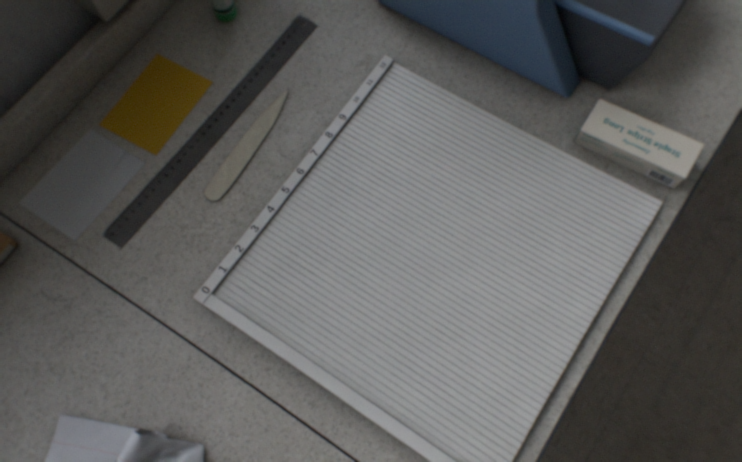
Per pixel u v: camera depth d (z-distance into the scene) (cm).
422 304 57.6
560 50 61.9
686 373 139.7
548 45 60.5
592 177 61.4
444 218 60.5
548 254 58.8
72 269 60.7
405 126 64.2
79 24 66.7
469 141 63.3
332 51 68.5
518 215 60.3
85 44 64.8
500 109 65.2
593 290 57.5
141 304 59.3
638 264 58.9
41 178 64.2
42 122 64.3
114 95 67.4
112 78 68.1
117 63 68.8
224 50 69.0
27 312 59.4
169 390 56.4
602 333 56.8
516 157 62.5
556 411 54.6
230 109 66.3
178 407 55.8
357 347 56.4
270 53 68.5
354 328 57.0
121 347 57.9
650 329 143.3
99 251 61.3
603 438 135.6
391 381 55.3
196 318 58.6
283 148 64.6
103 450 54.7
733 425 135.8
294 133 65.1
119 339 58.2
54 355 57.9
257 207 62.3
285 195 61.5
